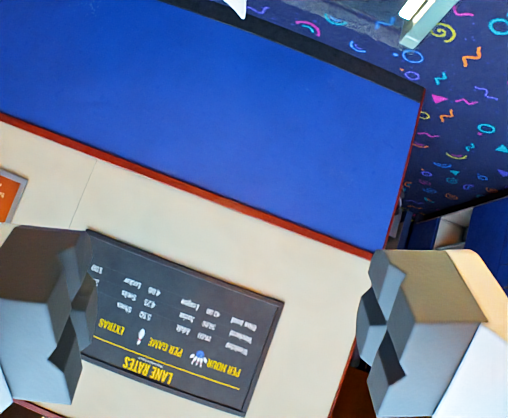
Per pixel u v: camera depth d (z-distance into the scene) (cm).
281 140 219.6
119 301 197.0
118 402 189.7
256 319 203.3
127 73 215.8
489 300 5.2
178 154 212.1
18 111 205.8
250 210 210.5
